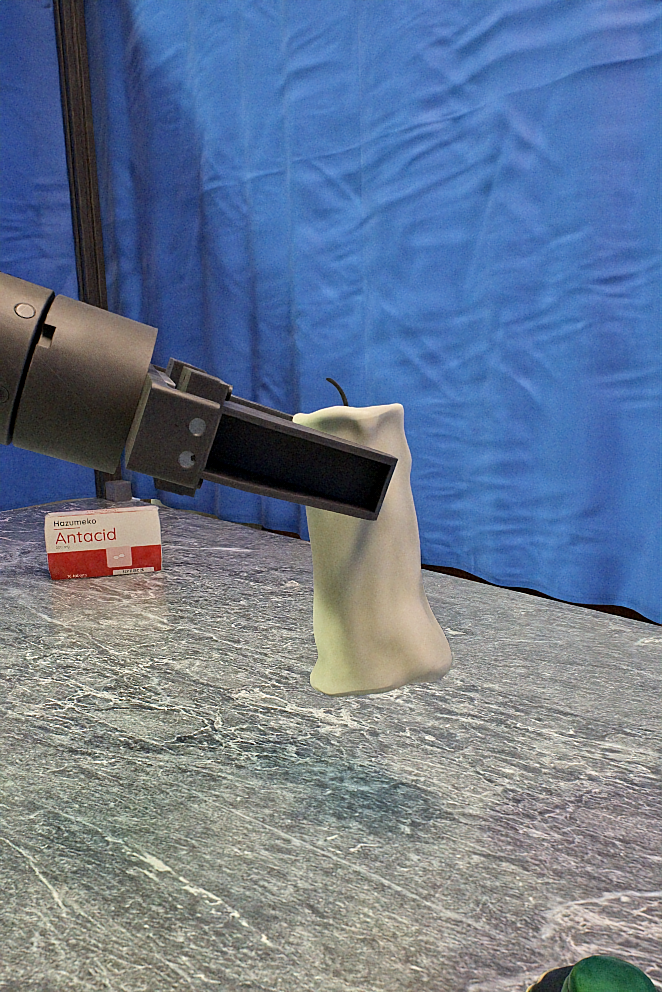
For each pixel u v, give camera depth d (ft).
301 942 0.852
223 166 2.799
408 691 1.479
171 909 0.909
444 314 2.195
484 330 2.079
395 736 1.306
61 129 3.433
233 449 0.884
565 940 0.843
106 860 1.002
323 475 0.920
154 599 2.098
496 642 1.715
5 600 2.128
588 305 1.826
